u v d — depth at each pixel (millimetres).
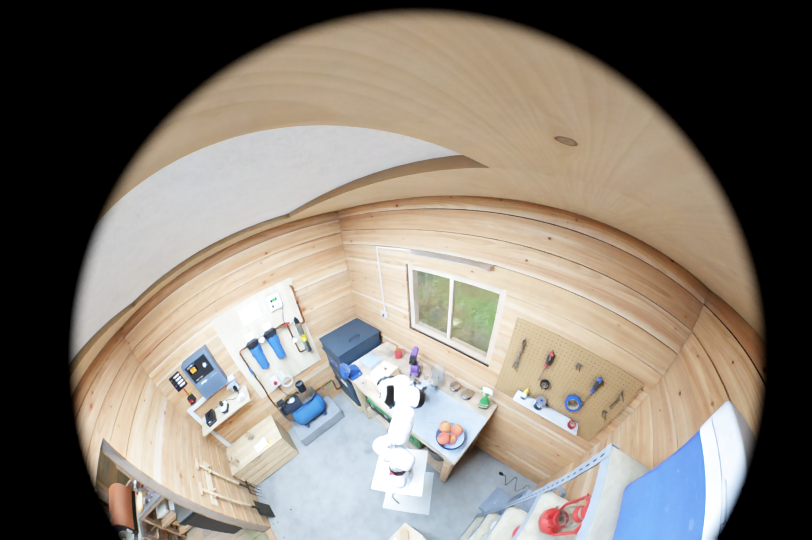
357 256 1773
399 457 930
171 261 288
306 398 2011
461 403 1563
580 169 107
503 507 951
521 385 1238
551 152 97
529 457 1568
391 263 1517
